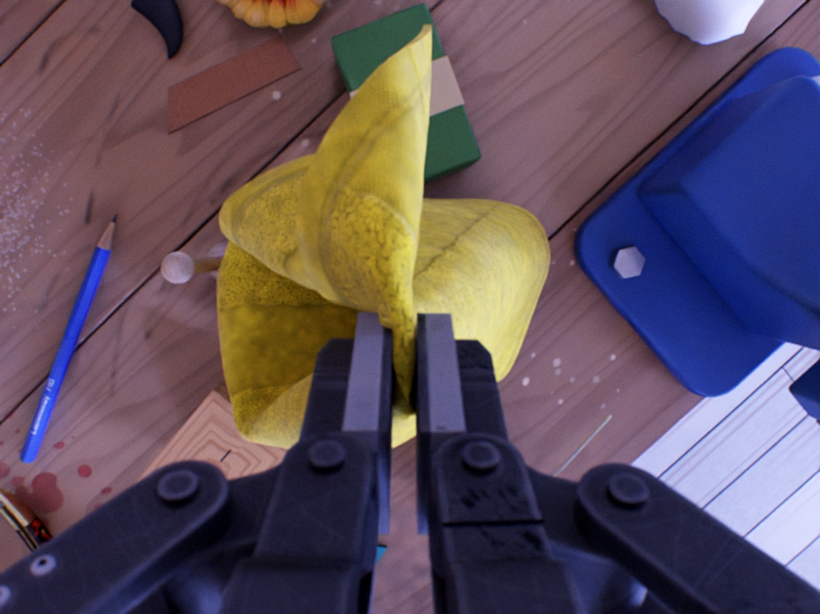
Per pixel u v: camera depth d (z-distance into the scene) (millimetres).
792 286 278
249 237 186
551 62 344
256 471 279
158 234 347
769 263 286
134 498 79
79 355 353
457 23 340
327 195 124
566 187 353
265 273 263
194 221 347
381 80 129
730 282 321
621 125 350
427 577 379
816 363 267
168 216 346
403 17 305
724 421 1324
